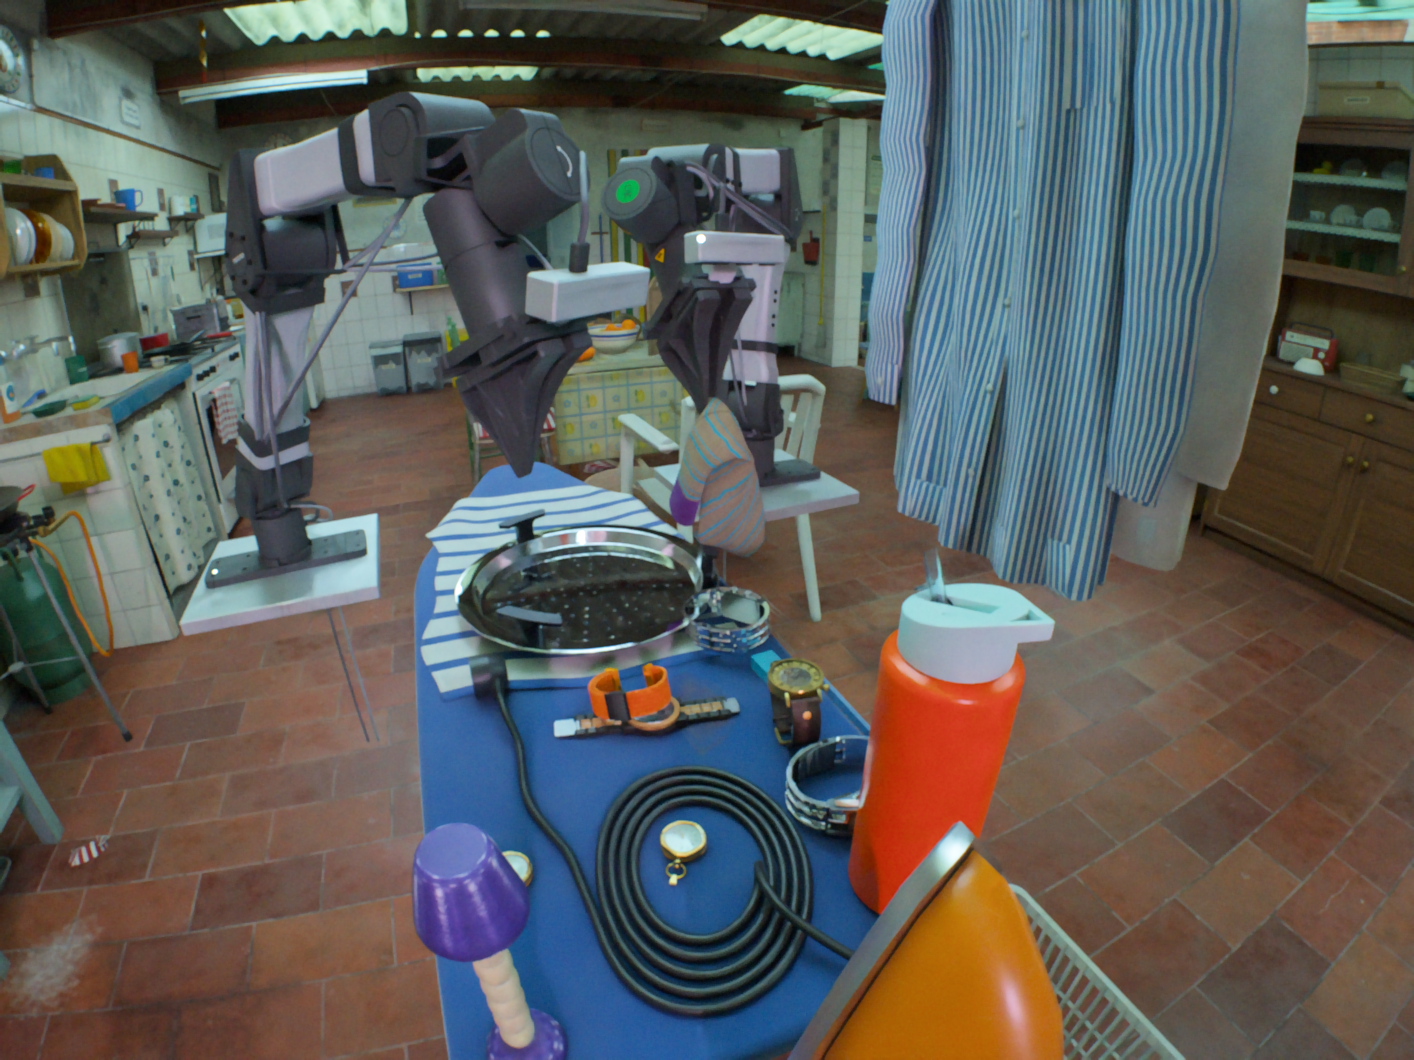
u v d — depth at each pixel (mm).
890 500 3355
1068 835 1422
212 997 1000
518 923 231
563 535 824
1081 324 587
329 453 4189
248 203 497
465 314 443
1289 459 2422
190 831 1371
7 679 1700
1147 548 691
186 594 2354
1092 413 591
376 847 1403
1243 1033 913
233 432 2932
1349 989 926
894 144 764
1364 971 949
